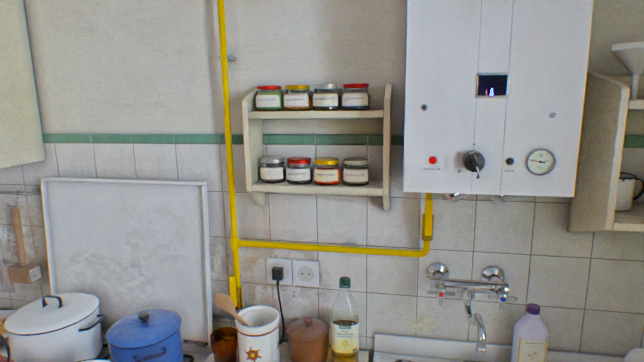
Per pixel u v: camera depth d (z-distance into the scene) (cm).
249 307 122.6
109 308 138.2
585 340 114.1
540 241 111.5
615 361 112.3
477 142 88.7
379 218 119.6
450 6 84.6
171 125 128.3
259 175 120.0
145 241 132.0
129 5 123.4
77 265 138.7
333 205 121.7
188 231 128.3
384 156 104.7
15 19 126.9
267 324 123.6
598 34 99.9
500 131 87.3
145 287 134.2
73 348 118.6
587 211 97.4
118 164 134.1
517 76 84.6
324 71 115.3
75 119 135.0
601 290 110.7
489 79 105.7
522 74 84.3
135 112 130.0
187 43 122.0
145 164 132.0
